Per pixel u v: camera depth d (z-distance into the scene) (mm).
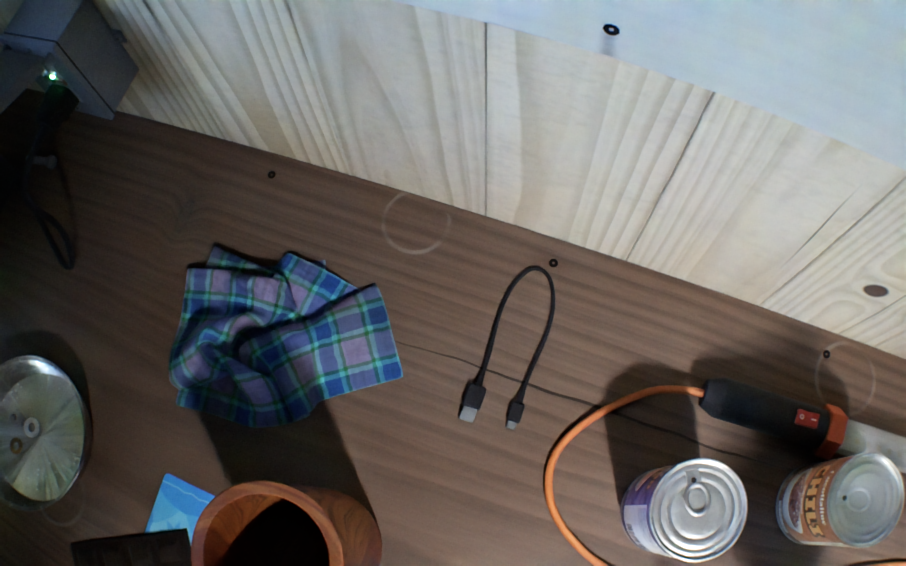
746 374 595
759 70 291
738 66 295
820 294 543
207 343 605
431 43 425
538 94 439
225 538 444
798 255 499
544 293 628
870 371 586
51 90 538
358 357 617
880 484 455
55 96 535
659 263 613
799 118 309
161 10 483
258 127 640
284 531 560
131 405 614
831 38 251
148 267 656
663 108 402
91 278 656
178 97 632
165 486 589
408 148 579
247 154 687
